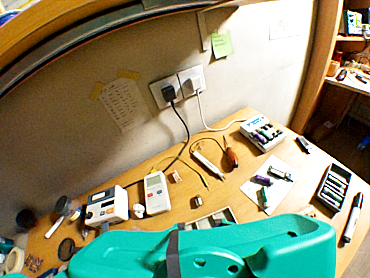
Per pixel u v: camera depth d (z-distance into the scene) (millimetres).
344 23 428
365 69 638
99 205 292
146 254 77
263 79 541
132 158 445
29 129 229
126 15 100
